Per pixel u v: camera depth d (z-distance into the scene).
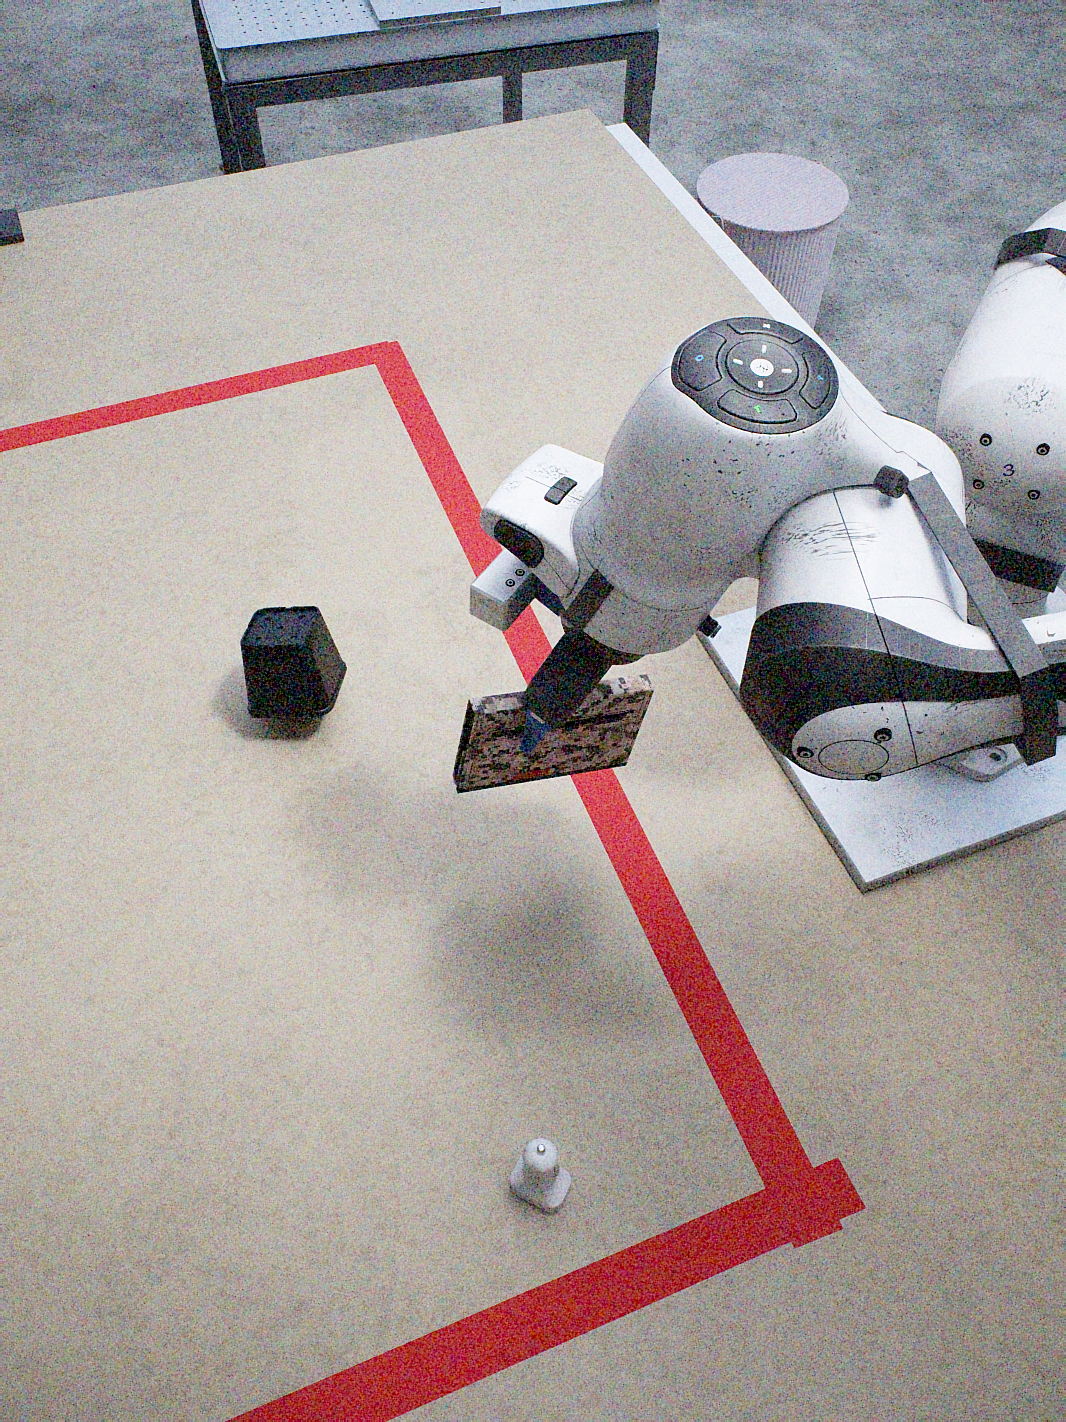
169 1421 0.703
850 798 0.958
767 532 0.593
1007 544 0.824
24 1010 0.860
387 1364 0.722
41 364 1.322
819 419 0.527
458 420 1.267
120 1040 0.846
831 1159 0.798
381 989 0.871
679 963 0.884
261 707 0.976
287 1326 0.735
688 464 0.540
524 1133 0.807
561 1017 0.858
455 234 1.487
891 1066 0.837
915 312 2.893
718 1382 0.717
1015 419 0.677
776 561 0.577
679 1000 0.866
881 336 2.833
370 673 1.053
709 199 2.561
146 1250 0.761
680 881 0.927
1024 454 0.682
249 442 1.243
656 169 1.592
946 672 0.517
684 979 0.876
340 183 1.560
